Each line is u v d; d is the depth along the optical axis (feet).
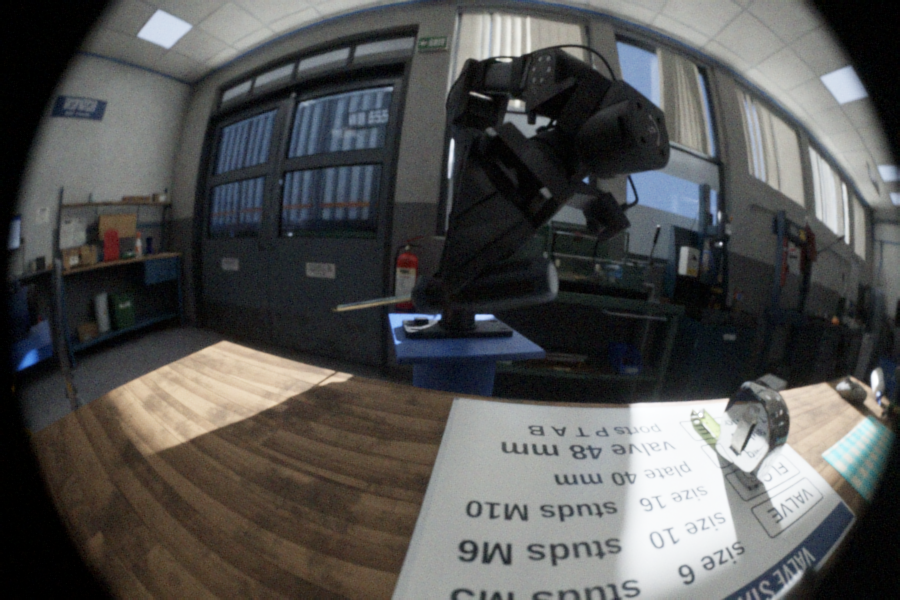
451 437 0.831
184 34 3.309
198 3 2.428
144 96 4.153
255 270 7.838
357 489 0.579
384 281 6.923
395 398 1.041
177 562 0.181
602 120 0.564
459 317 1.591
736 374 4.365
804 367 4.422
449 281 0.585
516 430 0.885
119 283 5.393
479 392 1.567
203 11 2.888
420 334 1.517
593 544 0.429
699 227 5.405
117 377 3.525
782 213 4.094
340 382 1.099
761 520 0.290
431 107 6.073
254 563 0.290
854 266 3.960
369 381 1.146
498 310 6.711
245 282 7.969
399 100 6.120
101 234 3.922
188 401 0.689
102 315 4.136
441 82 5.924
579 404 1.070
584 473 0.667
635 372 4.883
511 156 0.611
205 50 4.787
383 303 0.807
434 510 0.543
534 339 6.724
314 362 7.541
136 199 5.295
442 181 6.682
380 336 7.621
